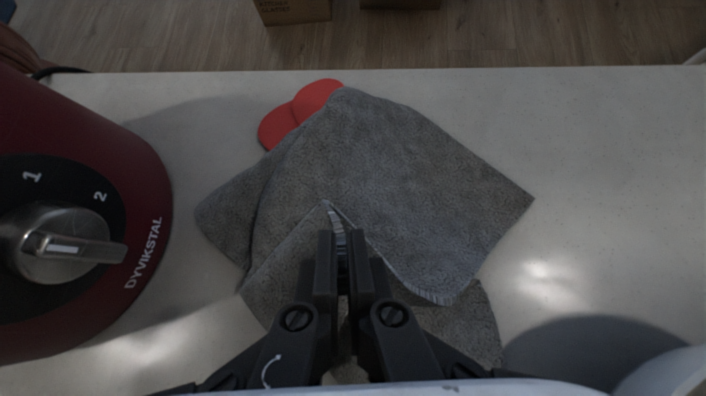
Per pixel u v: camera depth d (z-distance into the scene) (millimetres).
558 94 195
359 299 82
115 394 171
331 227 131
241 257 182
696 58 719
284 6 1358
